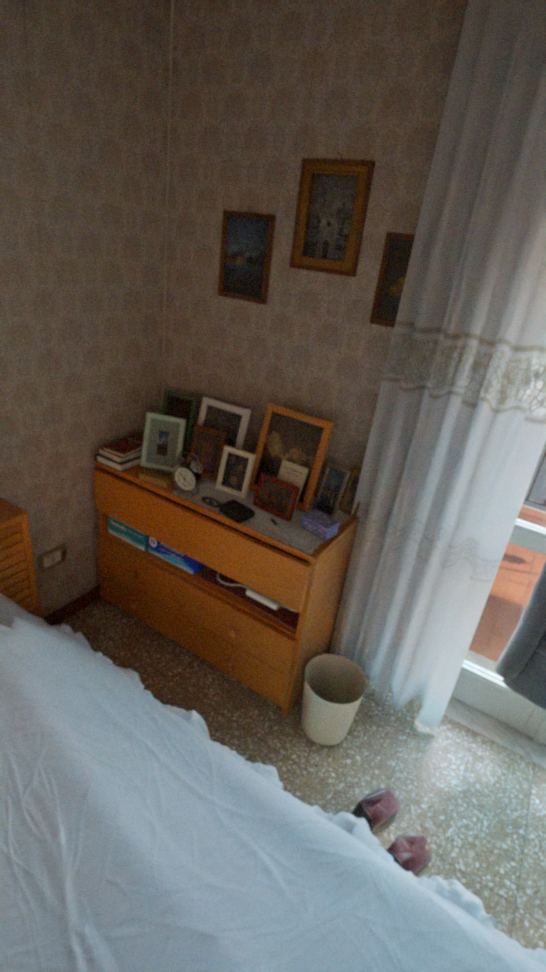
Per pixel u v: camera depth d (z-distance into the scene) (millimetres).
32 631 1090
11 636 1040
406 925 798
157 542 1751
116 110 1433
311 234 1464
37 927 702
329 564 1495
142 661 1811
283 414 1606
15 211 1287
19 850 767
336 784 1472
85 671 1110
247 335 1708
